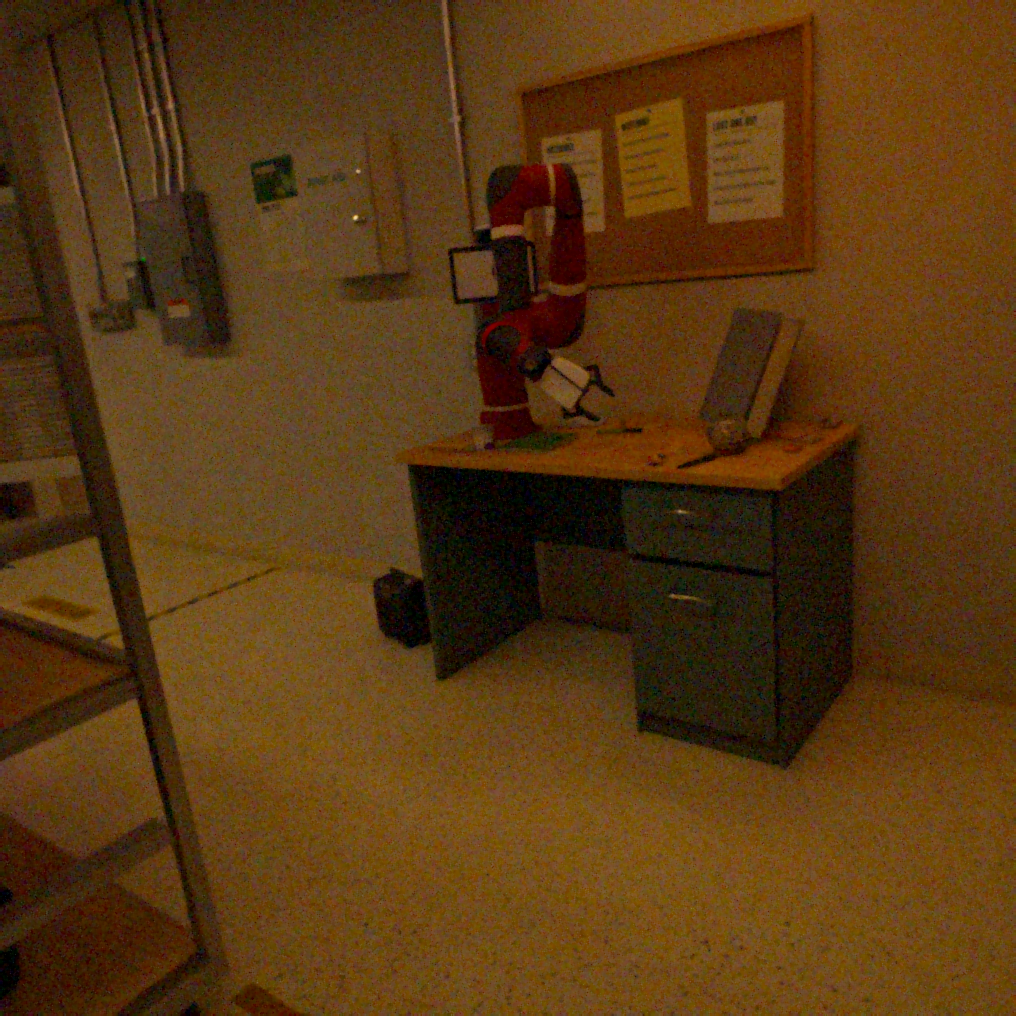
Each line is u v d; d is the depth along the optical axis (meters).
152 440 4.391
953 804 1.895
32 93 4.157
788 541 1.953
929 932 1.556
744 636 2.019
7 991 1.354
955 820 1.843
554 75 2.540
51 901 1.187
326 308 3.378
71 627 3.493
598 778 2.119
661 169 2.415
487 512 2.818
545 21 2.509
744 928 1.607
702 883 1.732
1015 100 1.911
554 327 2.439
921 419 2.209
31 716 1.169
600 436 2.462
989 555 2.204
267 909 1.780
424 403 3.212
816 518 2.101
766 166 2.247
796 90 2.156
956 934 1.546
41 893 1.198
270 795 2.184
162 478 4.436
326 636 3.149
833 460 2.171
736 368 2.261
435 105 2.815
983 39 1.914
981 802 1.892
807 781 2.026
